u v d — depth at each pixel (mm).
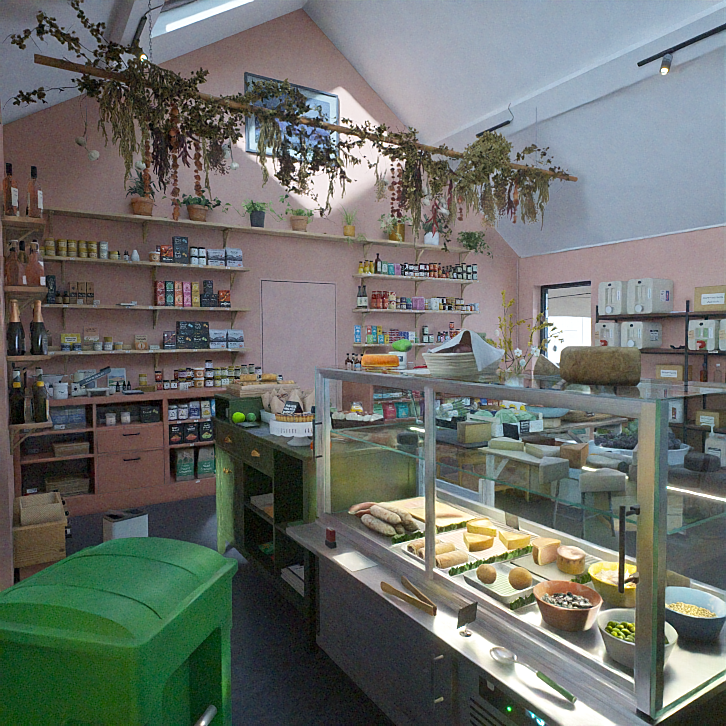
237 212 5705
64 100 4849
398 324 6801
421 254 6817
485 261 7511
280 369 6013
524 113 5557
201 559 1602
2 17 3117
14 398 3200
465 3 4973
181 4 4642
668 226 5967
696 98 4632
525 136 5923
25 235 3352
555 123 5580
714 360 5675
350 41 6050
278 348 5993
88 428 4523
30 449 4548
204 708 1622
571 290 10138
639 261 6328
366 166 6487
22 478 4782
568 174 5626
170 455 5421
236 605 2985
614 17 4417
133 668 1231
